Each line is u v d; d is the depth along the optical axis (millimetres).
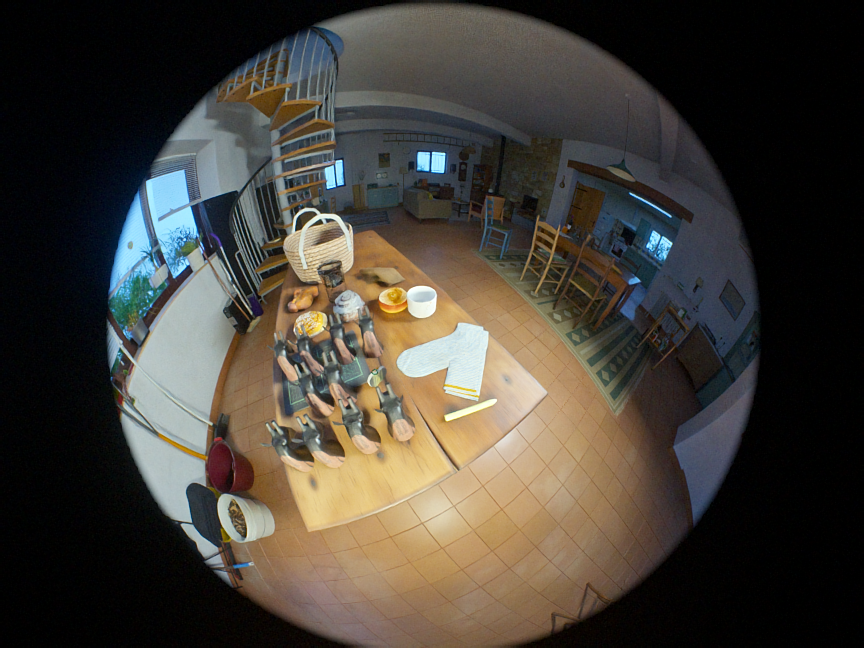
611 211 3902
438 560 439
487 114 2267
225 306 1104
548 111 1301
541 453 876
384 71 712
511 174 4612
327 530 485
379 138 4026
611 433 871
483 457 892
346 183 4913
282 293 621
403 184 5528
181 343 481
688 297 1057
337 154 3943
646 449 652
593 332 1669
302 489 204
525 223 4572
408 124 3145
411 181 5714
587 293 1423
